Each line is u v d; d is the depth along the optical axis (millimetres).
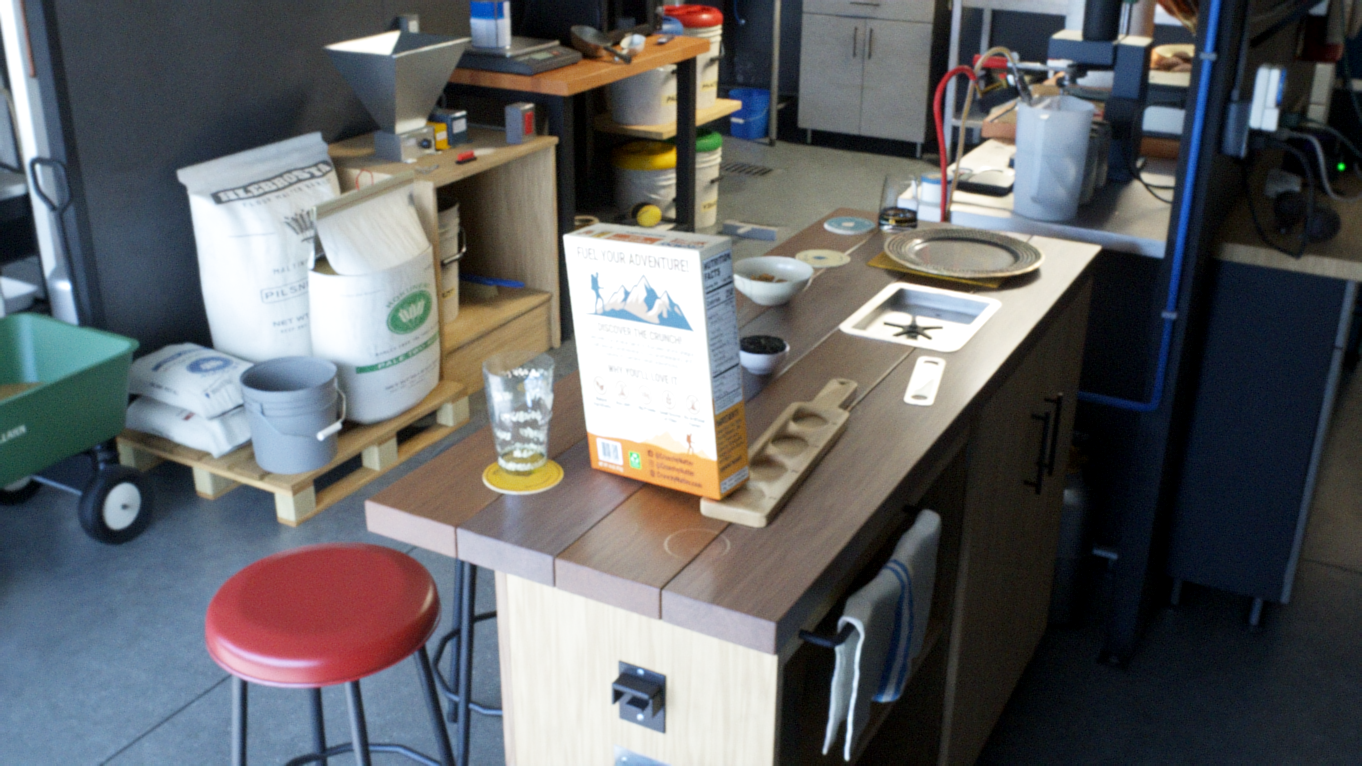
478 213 4568
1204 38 2444
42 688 2806
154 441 3632
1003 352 2100
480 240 4604
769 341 2010
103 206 3522
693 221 5309
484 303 4422
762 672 1496
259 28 3878
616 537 1561
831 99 7174
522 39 4608
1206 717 2758
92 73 3410
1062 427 2610
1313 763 2621
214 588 3180
